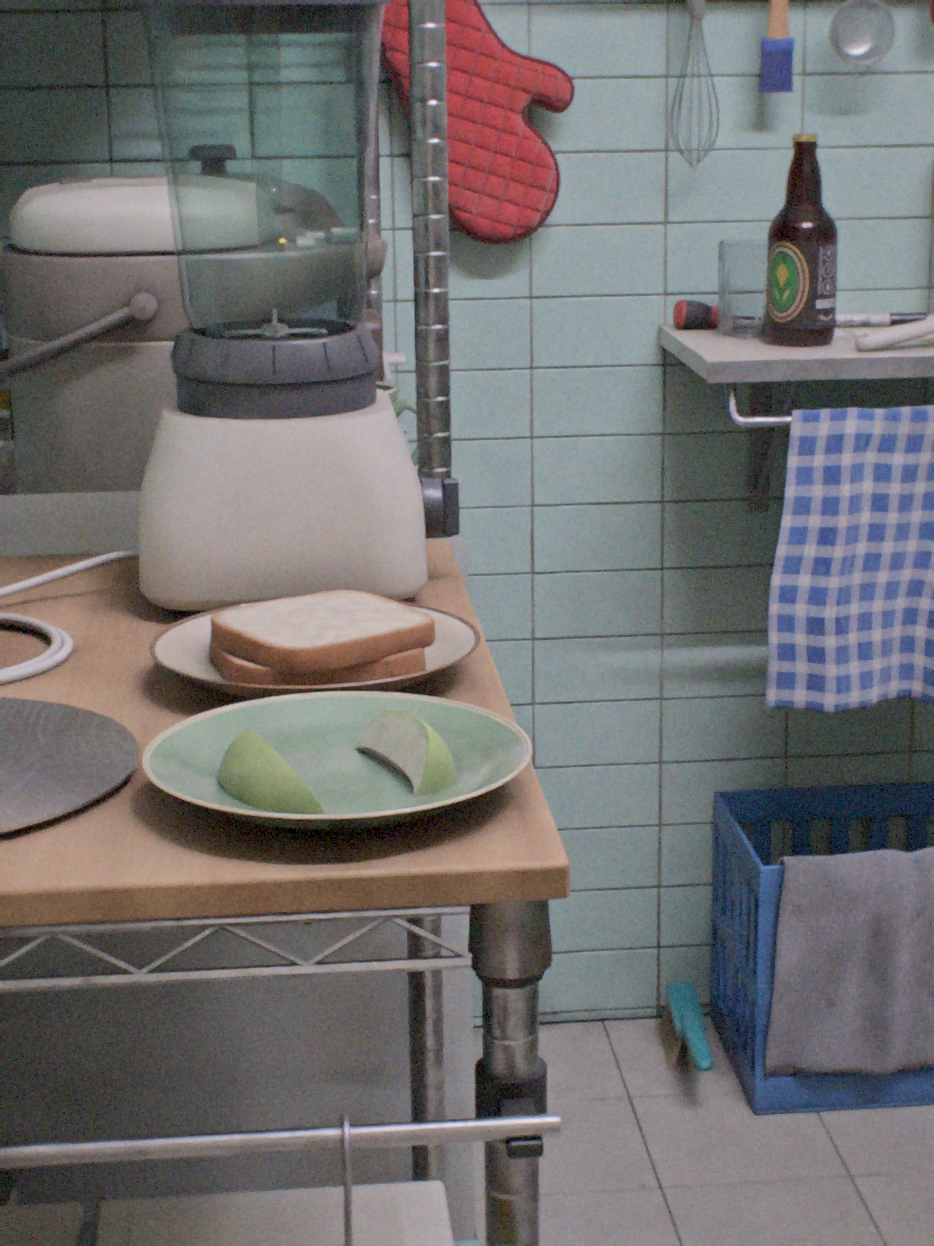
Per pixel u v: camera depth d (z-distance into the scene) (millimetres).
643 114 2441
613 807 2654
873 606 2322
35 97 2376
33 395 1593
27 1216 1236
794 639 2320
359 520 1308
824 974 2430
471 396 2506
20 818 977
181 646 1215
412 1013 1581
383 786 1014
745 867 2480
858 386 2545
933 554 2330
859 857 2408
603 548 2568
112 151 2398
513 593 2572
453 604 1354
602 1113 2495
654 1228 2256
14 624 1311
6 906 919
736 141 2458
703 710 2632
